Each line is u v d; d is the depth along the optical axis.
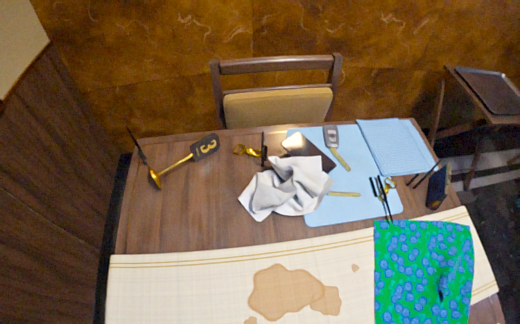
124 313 0.412
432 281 0.438
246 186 0.588
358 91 1.276
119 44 0.891
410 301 0.424
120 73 1.006
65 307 0.746
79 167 1.008
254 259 0.488
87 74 0.969
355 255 0.490
